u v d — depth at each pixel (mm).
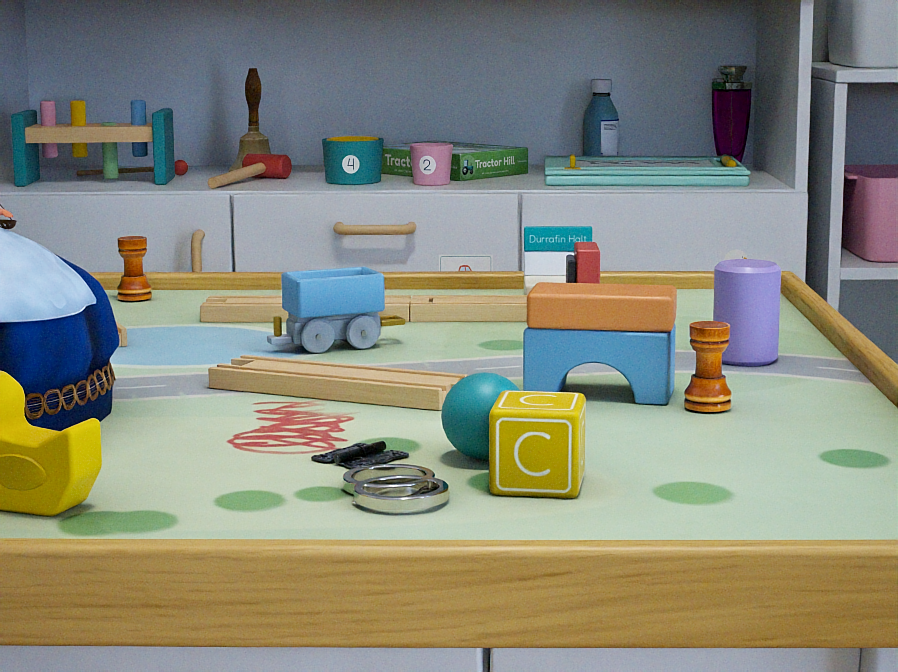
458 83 2666
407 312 1147
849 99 2659
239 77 2672
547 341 916
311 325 1042
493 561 637
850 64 2428
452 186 2375
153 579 641
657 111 2668
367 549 639
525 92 2667
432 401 899
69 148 2699
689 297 1238
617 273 1278
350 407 908
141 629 645
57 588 643
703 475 774
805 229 2309
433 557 637
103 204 2322
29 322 826
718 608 639
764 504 729
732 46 2646
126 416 891
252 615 643
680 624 641
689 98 2663
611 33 2646
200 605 643
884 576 635
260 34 2658
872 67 2396
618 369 910
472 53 2657
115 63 2671
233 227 2345
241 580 641
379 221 2319
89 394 864
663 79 2658
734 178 2354
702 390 889
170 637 646
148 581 642
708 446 825
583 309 906
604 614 640
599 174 2364
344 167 2395
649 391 908
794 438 839
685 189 2323
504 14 2644
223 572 640
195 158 2698
